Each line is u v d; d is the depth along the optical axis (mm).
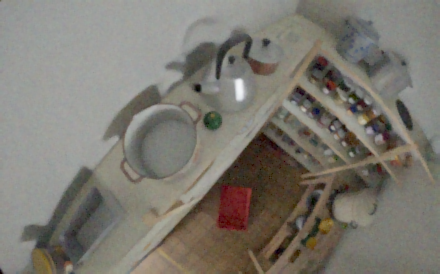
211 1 345
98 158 391
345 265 814
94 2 134
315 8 736
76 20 130
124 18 209
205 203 2004
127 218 354
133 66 318
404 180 801
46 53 116
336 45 725
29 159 156
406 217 579
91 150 347
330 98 1009
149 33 287
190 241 1786
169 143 444
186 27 362
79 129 275
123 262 533
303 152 1948
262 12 586
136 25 244
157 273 1530
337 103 978
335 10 650
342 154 1226
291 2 708
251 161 2265
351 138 1138
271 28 716
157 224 645
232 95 430
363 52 570
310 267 1036
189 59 479
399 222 620
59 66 154
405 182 785
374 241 739
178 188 403
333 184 1364
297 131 1660
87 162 352
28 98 119
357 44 553
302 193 2128
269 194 2104
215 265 1674
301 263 1058
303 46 680
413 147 550
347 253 909
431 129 522
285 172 2235
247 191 2089
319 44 694
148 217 339
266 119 1688
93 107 284
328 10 684
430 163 502
